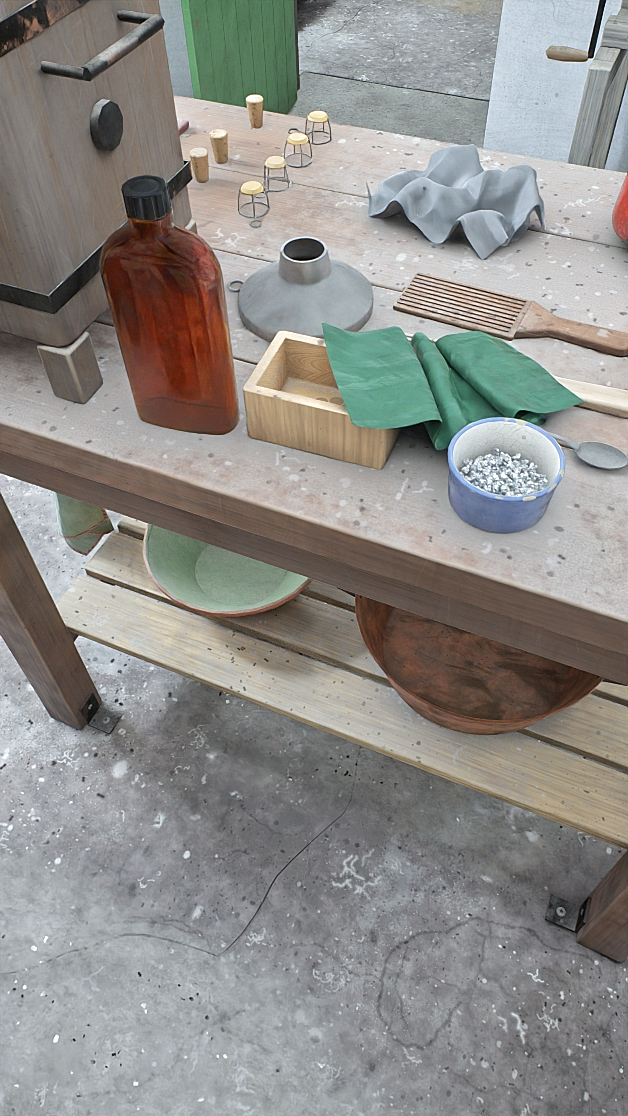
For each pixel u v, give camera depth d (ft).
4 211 1.971
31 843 4.444
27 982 4.026
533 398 2.299
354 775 4.624
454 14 11.409
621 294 2.700
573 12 6.858
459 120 9.478
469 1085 3.712
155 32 2.013
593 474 2.208
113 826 4.486
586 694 3.529
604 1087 3.692
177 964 4.053
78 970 4.052
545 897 4.195
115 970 4.045
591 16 6.826
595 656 2.372
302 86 10.151
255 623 4.334
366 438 2.162
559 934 4.087
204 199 3.150
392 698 4.039
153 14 2.179
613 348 2.487
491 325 2.577
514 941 4.073
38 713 4.922
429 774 4.615
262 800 4.550
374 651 3.924
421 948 4.066
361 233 2.972
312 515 2.147
